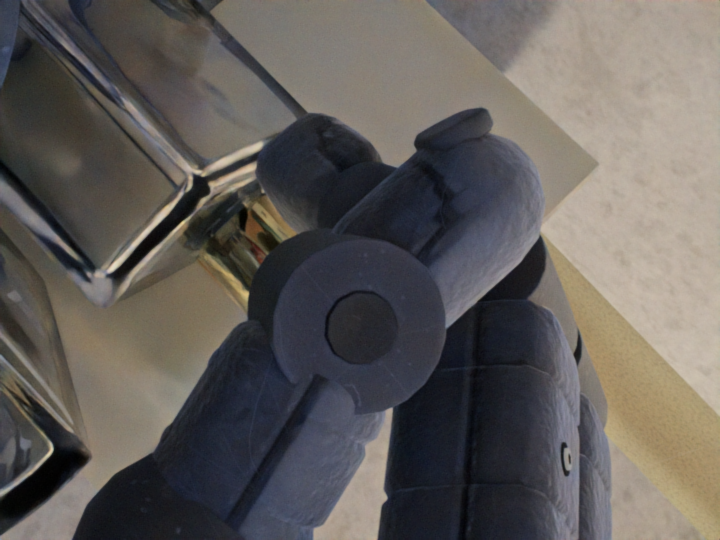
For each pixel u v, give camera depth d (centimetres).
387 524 11.9
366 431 11.5
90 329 24.3
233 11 26.4
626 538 49.3
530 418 12.1
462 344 12.8
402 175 11.8
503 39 39.6
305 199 15.5
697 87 35.2
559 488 12.0
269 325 11.2
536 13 37.8
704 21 33.5
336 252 11.1
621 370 46.9
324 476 11.3
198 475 11.1
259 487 11.0
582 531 13.3
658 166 38.3
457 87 27.2
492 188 11.5
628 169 39.3
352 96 26.4
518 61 39.8
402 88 26.8
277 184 15.9
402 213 11.5
